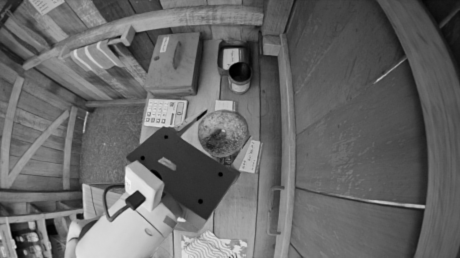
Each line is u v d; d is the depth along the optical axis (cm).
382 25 13.7
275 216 60.0
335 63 28.0
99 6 48.1
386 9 10.1
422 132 9.8
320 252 26.7
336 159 28.0
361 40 19.0
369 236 15.1
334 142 29.3
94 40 62.9
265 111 68.2
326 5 27.0
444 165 5.5
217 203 21.3
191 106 69.2
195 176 23.1
